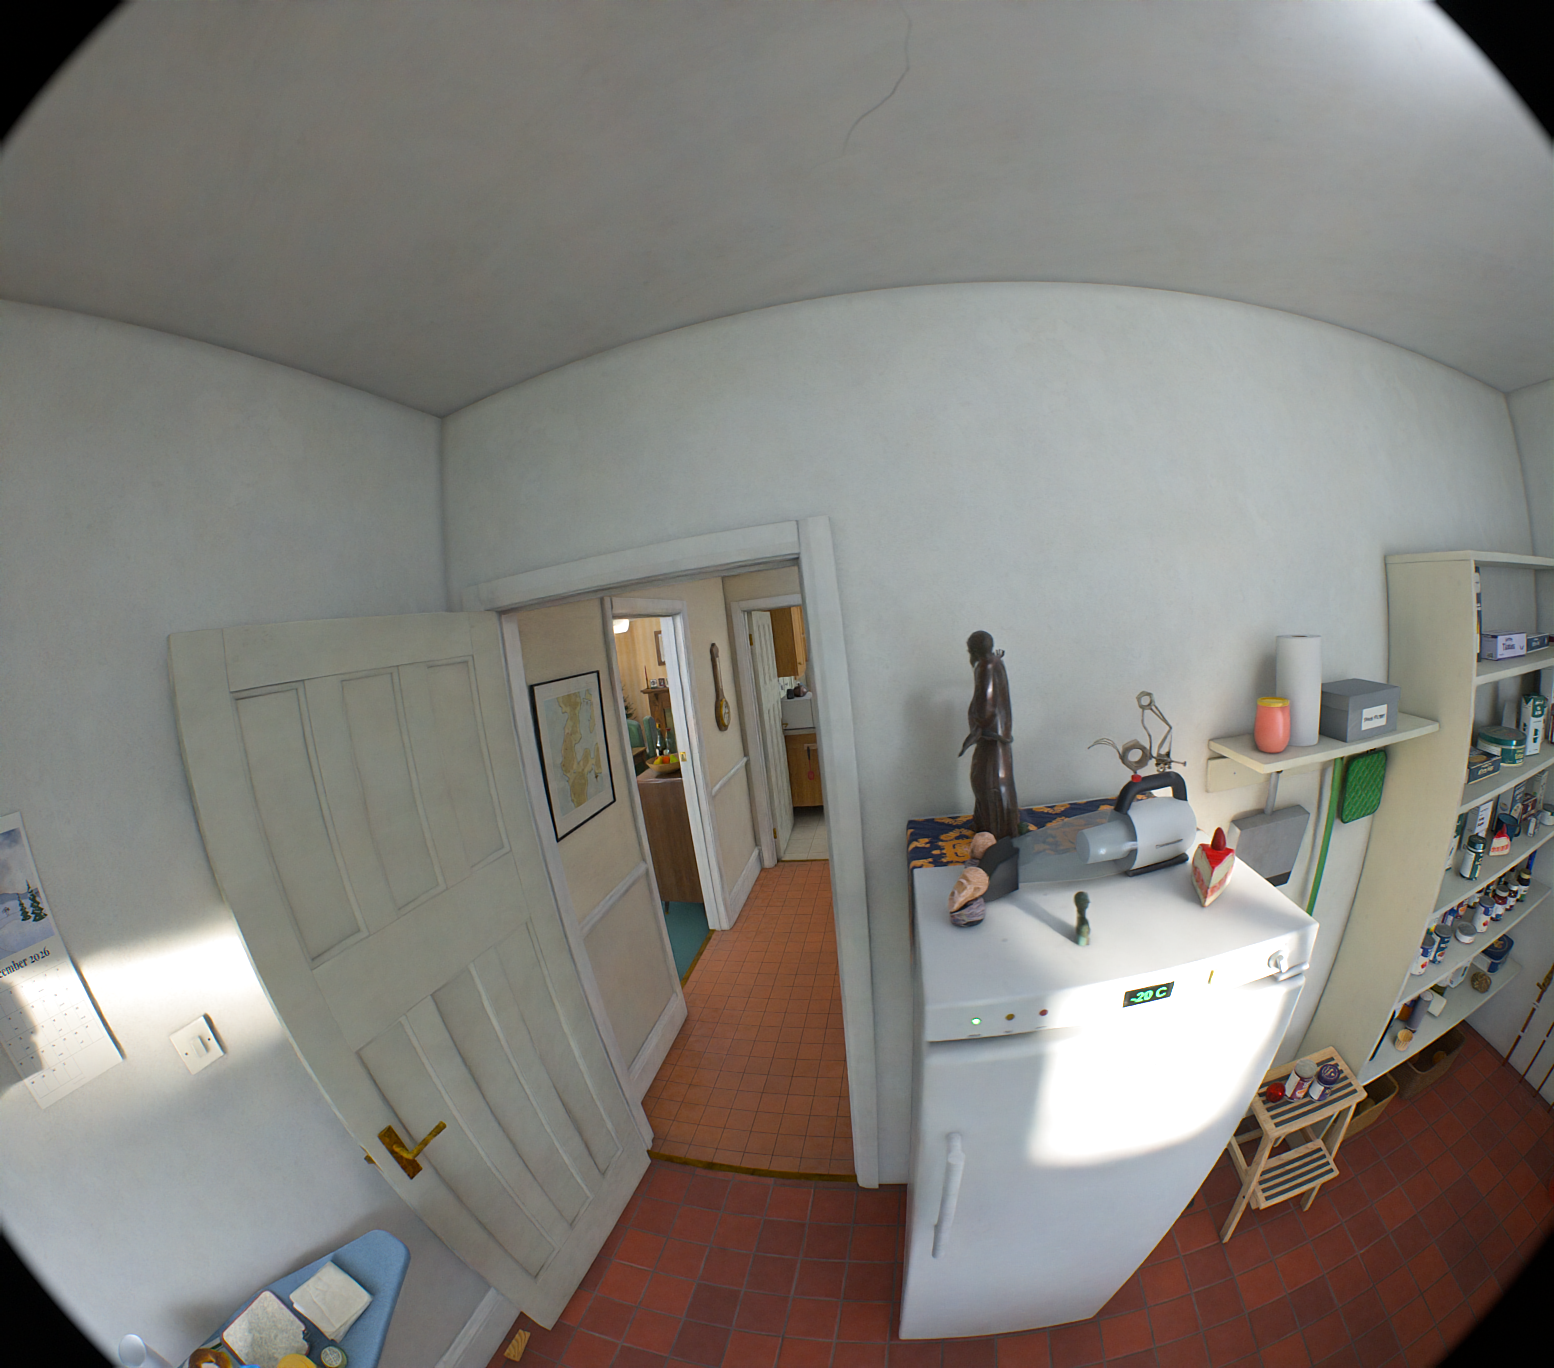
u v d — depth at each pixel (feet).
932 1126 1.689
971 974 1.784
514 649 4.418
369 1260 1.243
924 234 2.464
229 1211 0.842
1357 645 2.671
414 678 3.141
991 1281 1.830
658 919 7.510
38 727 0.785
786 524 3.452
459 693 3.605
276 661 2.099
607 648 7.044
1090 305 2.832
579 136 1.432
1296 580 2.773
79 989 0.681
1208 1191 2.630
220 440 1.858
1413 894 2.053
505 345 3.124
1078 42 0.813
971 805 3.532
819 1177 4.448
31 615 0.738
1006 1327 1.933
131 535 1.345
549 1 0.647
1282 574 2.800
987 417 3.148
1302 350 2.401
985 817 2.831
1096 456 3.029
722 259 2.657
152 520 1.474
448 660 3.481
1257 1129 2.802
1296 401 2.522
